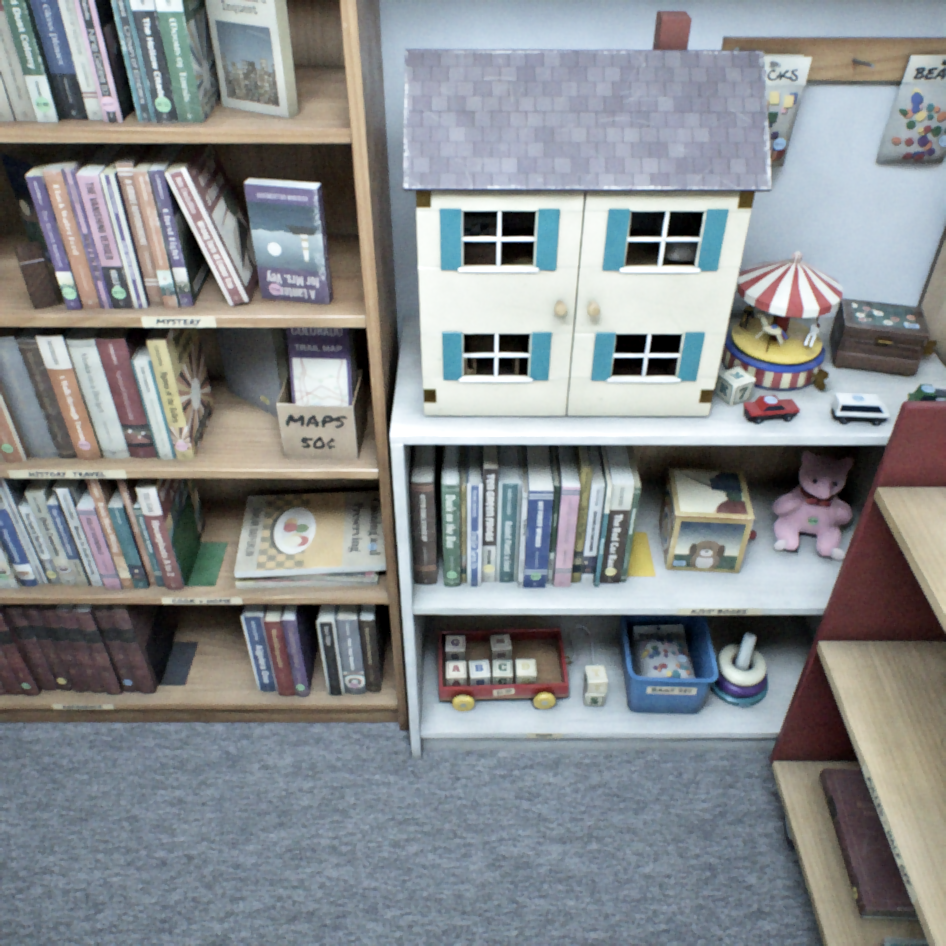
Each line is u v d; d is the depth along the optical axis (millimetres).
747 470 1859
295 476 1503
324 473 1499
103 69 1116
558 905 1663
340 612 1787
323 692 1922
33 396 1440
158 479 1566
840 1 1319
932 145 1416
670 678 1794
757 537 1749
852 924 1498
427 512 1535
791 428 1371
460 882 1696
